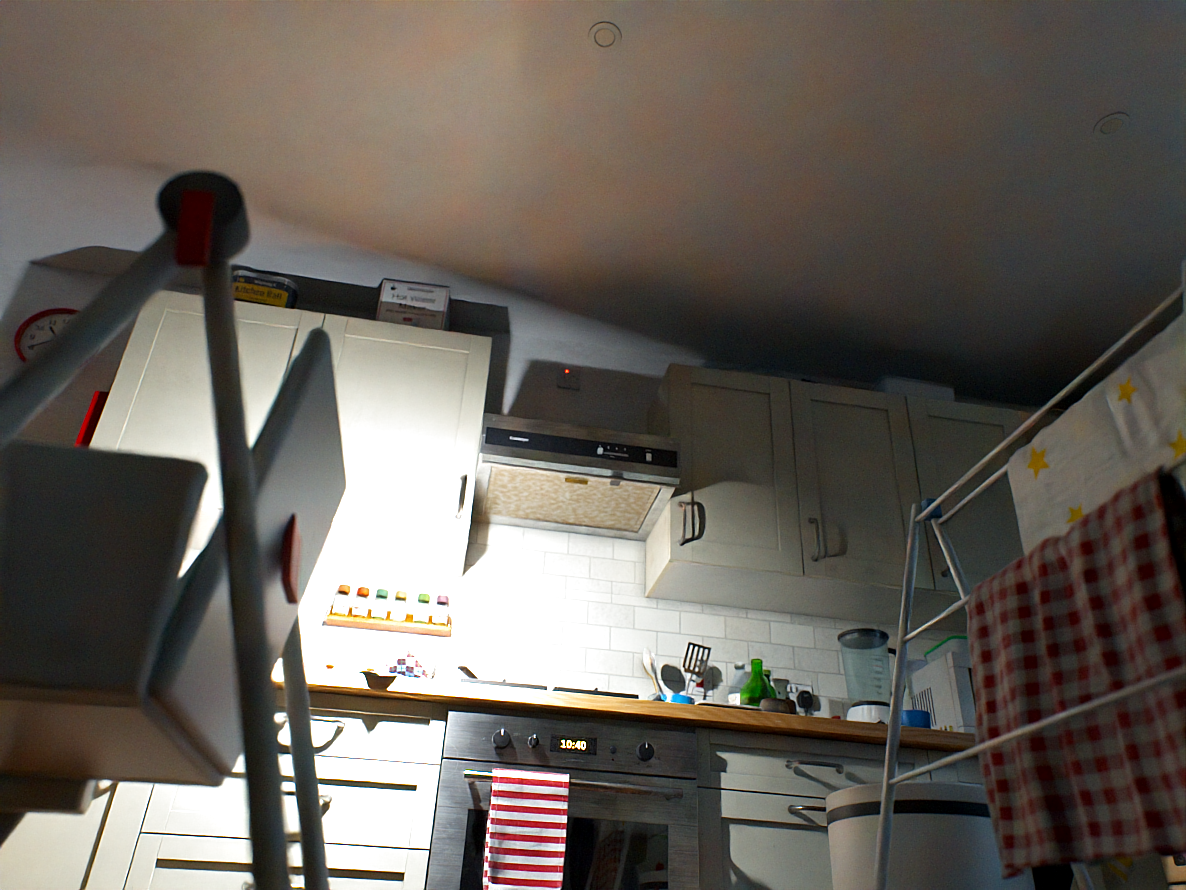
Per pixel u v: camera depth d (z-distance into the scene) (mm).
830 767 2275
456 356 2985
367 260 3158
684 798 2145
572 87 2509
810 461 3008
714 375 3116
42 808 987
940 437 3158
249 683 667
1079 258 2989
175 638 733
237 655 679
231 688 894
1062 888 1355
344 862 1988
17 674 674
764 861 2141
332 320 2963
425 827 2047
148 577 724
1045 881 1367
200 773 941
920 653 3094
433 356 2970
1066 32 2311
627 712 2208
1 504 733
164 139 2745
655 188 2808
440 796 2058
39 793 992
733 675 2943
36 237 3149
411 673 2255
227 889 1936
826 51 2380
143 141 2756
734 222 2916
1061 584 1037
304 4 2340
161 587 722
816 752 2280
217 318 813
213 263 838
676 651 2950
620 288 3218
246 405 2770
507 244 3053
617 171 2757
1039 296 3155
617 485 2775
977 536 2983
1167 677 812
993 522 3021
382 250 3110
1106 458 1109
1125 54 2358
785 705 2361
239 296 3102
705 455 2960
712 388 3097
